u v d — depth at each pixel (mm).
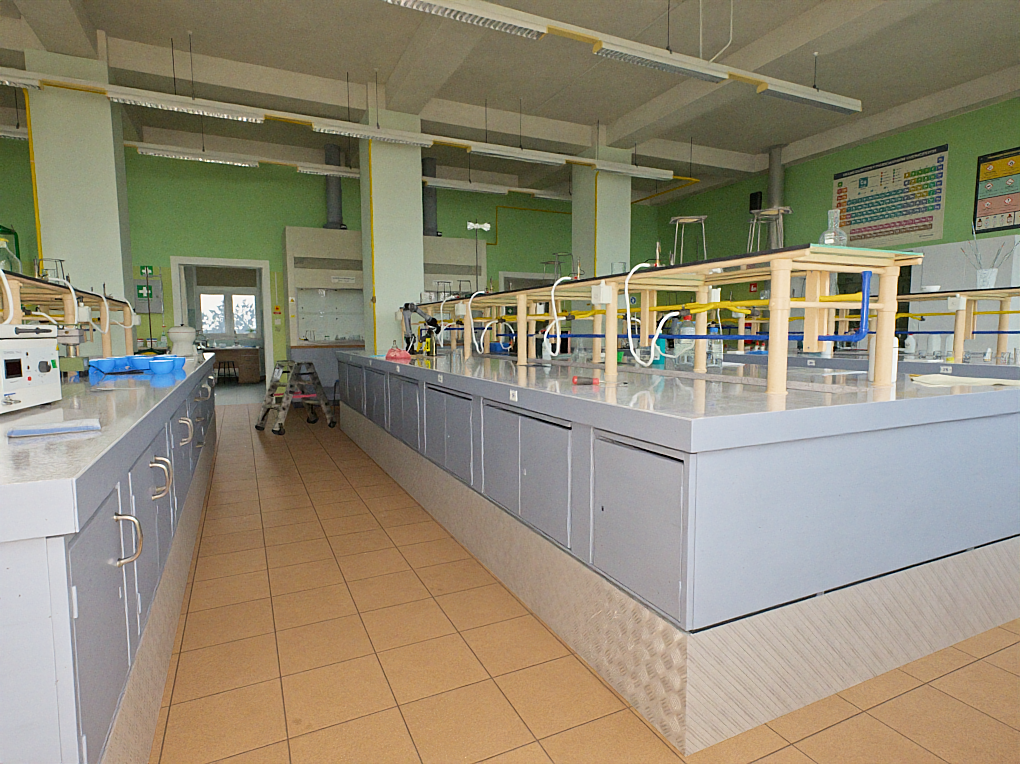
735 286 9764
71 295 3300
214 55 5702
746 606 1507
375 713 1618
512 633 2037
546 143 7564
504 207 9935
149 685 1501
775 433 1466
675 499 1439
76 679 889
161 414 1739
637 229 11279
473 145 6486
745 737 1519
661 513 1490
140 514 1472
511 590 2369
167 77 5597
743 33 5328
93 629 993
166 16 5009
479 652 1918
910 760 1442
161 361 2895
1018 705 1654
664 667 1507
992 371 3268
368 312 6800
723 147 8622
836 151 8034
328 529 3117
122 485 1273
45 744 862
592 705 1647
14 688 840
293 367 6059
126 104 6539
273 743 1506
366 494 3781
